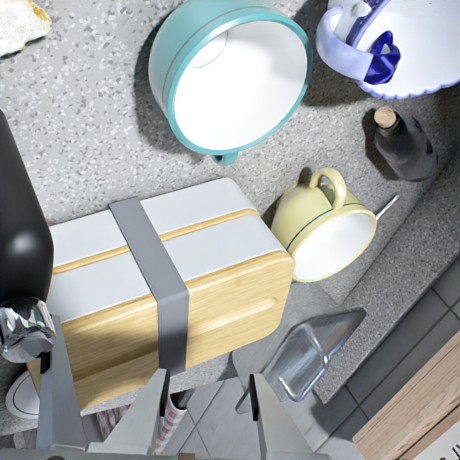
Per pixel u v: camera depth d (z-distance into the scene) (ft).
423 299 2.125
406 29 1.245
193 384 2.313
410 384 1.958
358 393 2.425
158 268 1.223
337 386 2.453
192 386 2.323
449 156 1.922
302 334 1.924
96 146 1.212
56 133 1.143
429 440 2.088
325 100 1.436
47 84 1.056
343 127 1.548
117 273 1.220
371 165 1.746
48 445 0.799
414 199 2.030
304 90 1.072
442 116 1.728
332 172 1.450
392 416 2.032
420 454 2.123
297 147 1.521
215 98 1.169
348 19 0.970
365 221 1.621
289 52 1.069
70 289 1.183
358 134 1.602
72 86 1.083
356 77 0.913
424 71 1.214
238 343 1.480
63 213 1.308
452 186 1.939
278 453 0.654
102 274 1.216
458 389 1.806
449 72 1.216
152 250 1.255
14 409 1.750
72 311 1.145
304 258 1.708
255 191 1.576
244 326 1.424
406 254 2.113
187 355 1.397
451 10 1.257
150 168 1.331
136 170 1.315
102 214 1.333
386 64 0.890
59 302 1.159
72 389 0.878
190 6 0.946
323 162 1.622
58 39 1.003
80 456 0.585
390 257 2.175
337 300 2.360
